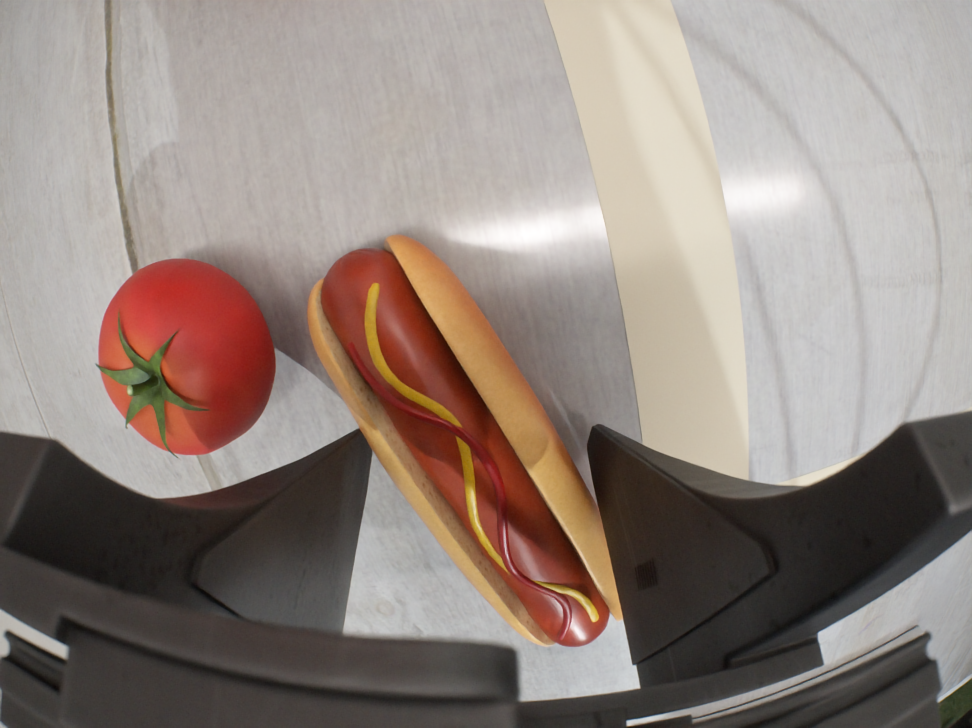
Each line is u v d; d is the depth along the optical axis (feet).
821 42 0.346
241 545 0.206
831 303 0.433
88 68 0.391
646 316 0.453
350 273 0.363
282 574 0.250
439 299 0.365
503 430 0.387
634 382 0.474
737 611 0.193
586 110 0.398
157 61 0.393
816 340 0.447
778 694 0.634
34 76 0.388
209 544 0.182
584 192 0.423
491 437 0.412
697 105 0.387
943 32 0.299
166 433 0.370
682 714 0.660
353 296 0.361
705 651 0.220
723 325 0.449
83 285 0.482
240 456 0.535
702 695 0.183
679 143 0.400
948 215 0.381
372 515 0.545
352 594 0.591
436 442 0.393
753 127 0.388
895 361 0.445
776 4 0.340
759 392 0.469
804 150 0.388
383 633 0.613
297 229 0.449
